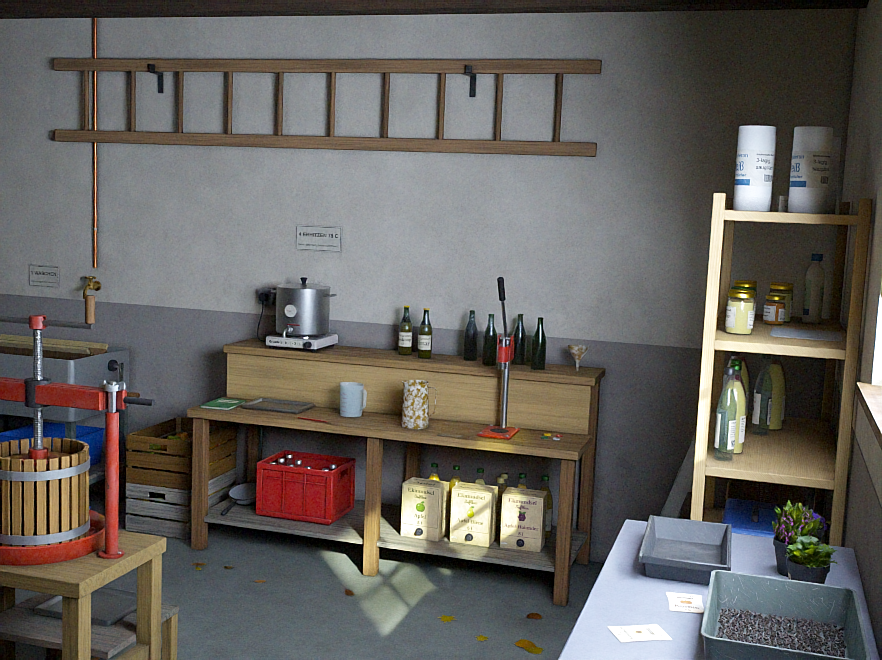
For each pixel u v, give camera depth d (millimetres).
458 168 5215
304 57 5396
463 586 4806
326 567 4978
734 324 3422
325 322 5310
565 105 5025
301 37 5389
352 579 4836
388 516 5263
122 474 5881
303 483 5093
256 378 5322
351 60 5257
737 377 3596
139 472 5338
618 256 5025
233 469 5708
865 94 3814
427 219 5290
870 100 3572
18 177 5987
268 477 5139
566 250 5097
